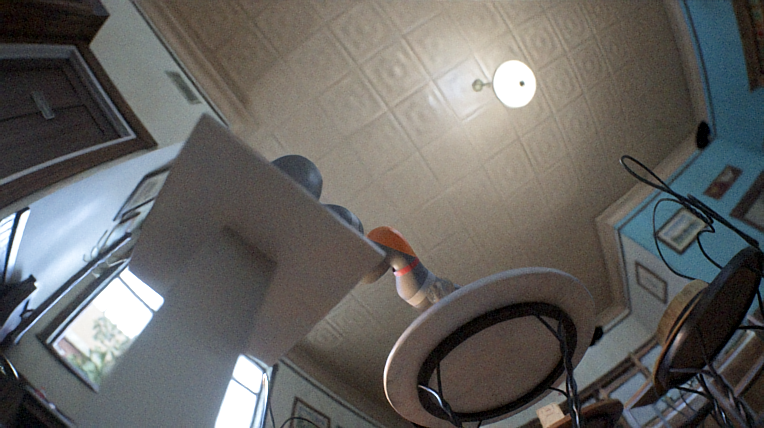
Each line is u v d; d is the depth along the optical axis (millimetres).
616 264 4406
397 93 3268
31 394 767
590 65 3158
